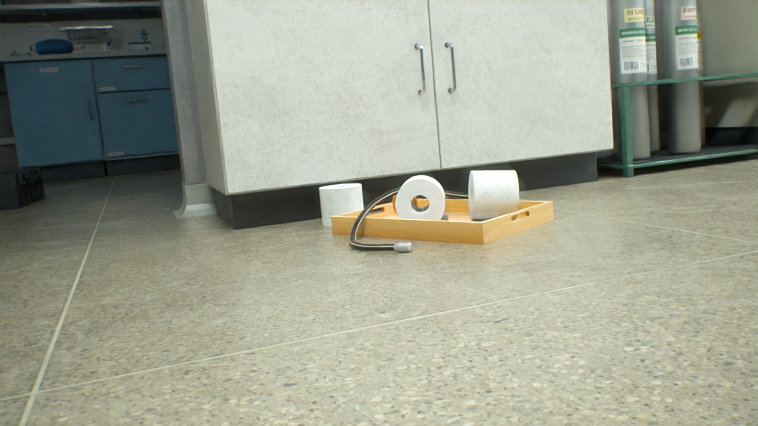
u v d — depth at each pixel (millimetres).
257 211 1900
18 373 845
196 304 1107
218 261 1453
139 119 5174
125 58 5108
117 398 736
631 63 2360
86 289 1290
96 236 1991
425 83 1933
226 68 1775
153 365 831
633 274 1061
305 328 927
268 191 1906
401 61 1941
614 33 2384
